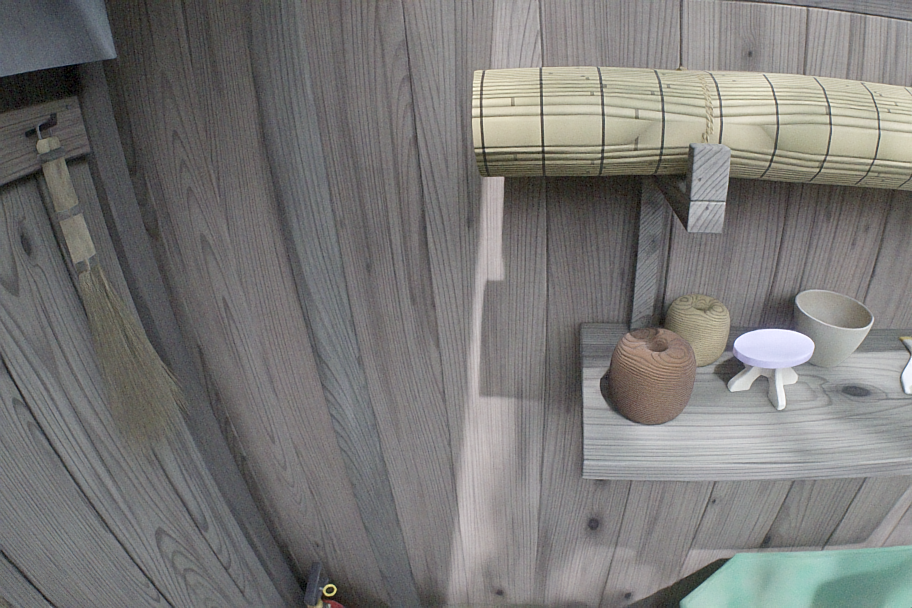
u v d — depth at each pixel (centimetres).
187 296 80.1
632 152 34.8
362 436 84.4
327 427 87.3
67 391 54.4
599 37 49.0
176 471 74.5
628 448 44.7
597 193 57.5
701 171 31.7
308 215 65.9
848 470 38.2
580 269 62.7
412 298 70.3
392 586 109.6
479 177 59.9
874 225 50.2
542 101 34.5
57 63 41.4
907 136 28.3
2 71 35.3
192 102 62.6
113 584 58.2
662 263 59.8
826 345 47.8
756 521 77.7
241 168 66.1
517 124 35.2
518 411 76.0
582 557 91.2
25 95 45.6
